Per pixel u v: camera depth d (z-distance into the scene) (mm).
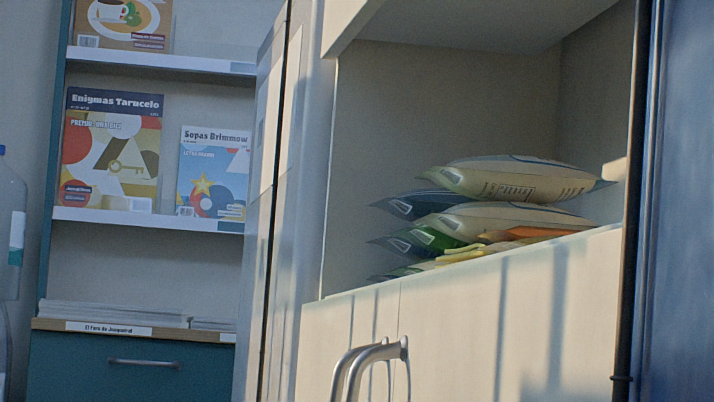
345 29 2023
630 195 761
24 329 4123
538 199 1800
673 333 722
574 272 967
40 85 4170
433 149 2217
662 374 731
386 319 1565
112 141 4105
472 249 1605
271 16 4192
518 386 1070
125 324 3815
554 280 1008
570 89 2187
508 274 1121
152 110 4132
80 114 4107
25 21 4176
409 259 2203
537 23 2028
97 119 4110
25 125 4158
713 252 683
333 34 2115
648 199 766
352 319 1766
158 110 4134
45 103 4168
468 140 2224
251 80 4214
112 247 4143
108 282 4136
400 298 1503
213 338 3836
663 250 744
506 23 2041
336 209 2196
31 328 3790
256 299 2687
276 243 2462
